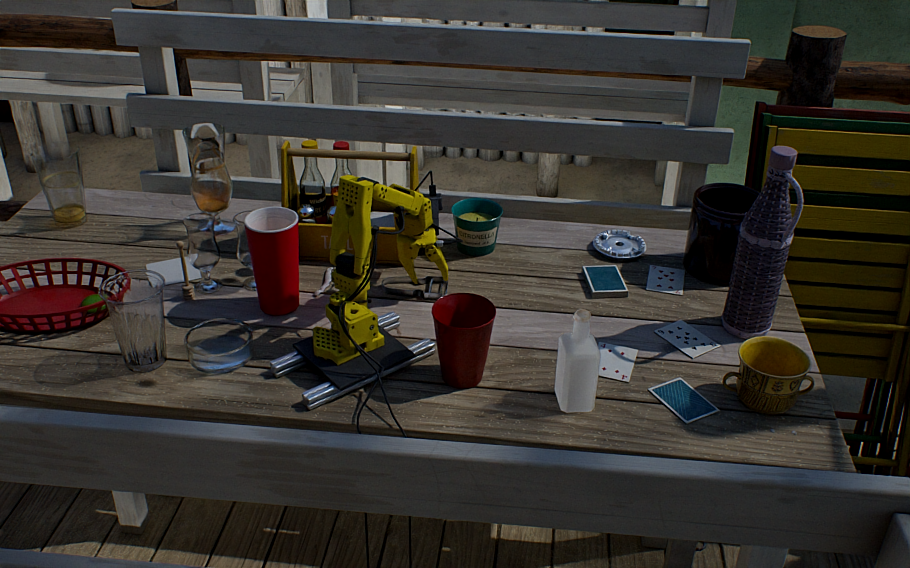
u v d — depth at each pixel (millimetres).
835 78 2107
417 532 2335
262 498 878
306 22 2021
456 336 1298
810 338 2194
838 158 2112
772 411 1306
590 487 828
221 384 1364
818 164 2121
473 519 864
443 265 1552
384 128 2126
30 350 1431
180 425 860
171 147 2250
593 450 1260
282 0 4081
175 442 852
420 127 2113
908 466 2535
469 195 2189
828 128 2098
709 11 2629
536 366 1412
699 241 1608
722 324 1518
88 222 1794
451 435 1279
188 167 2329
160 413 1328
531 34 1971
